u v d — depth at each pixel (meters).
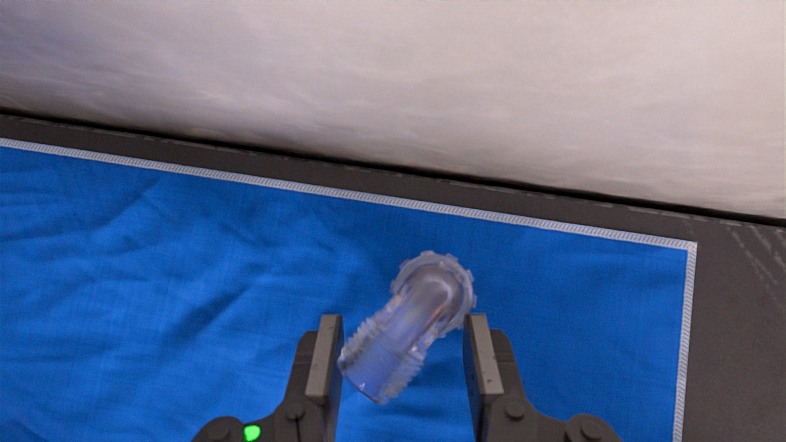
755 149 0.140
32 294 0.224
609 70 0.109
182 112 0.200
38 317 0.222
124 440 0.212
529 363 0.205
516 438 0.127
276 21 0.111
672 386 0.200
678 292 0.205
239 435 0.129
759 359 0.200
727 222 0.209
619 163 0.172
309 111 0.171
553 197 0.215
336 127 0.185
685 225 0.209
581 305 0.206
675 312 0.204
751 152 0.143
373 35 0.110
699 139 0.139
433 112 0.152
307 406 0.137
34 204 0.230
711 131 0.132
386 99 0.148
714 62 0.099
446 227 0.215
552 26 0.095
